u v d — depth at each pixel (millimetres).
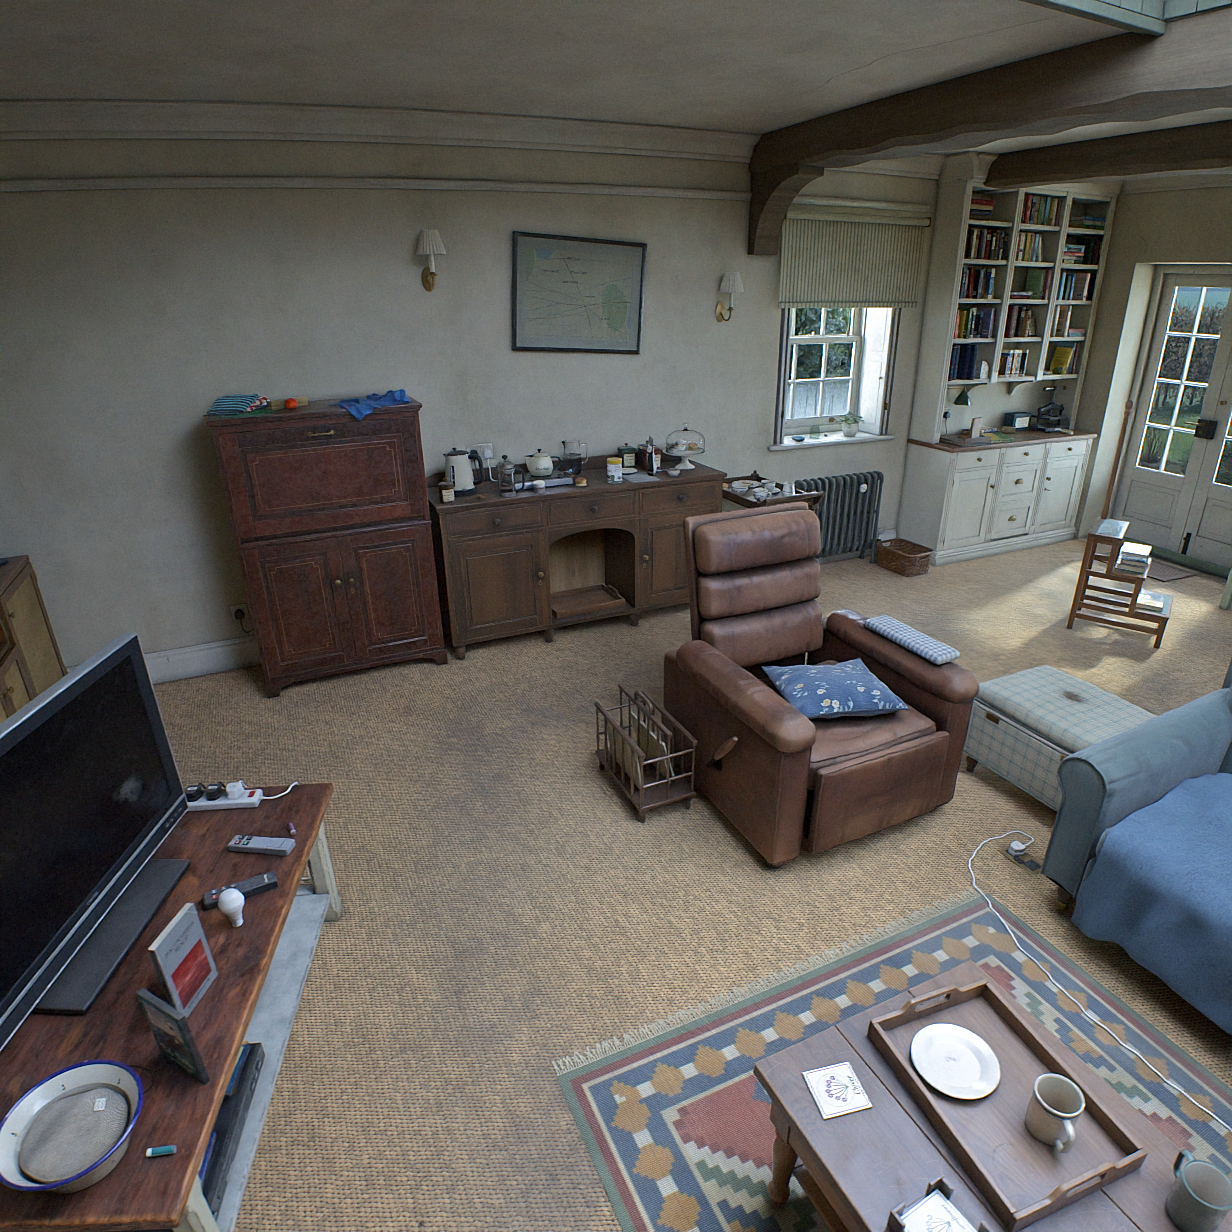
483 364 4123
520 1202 1657
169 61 2553
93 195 3153
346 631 3885
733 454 4985
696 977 2235
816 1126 1369
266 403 3506
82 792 1752
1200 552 5505
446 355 4026
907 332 5200
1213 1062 1903
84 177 3116
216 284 3475
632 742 2835
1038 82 2659
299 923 2284
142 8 2060
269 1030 1936
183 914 1578
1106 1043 1972
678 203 4227
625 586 4613
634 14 2306
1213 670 3958
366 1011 2132
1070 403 5871
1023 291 5222
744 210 4399
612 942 2364
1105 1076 1884
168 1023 1400
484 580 4078
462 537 3935
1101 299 5545
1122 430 4279
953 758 2777
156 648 3957
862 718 2740
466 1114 1851
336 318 3742
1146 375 5627
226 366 3619
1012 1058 1472
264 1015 1979
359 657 3965
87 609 3749
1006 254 5042
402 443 3659
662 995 2178
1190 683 3830
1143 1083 1859
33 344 3260
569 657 4229
